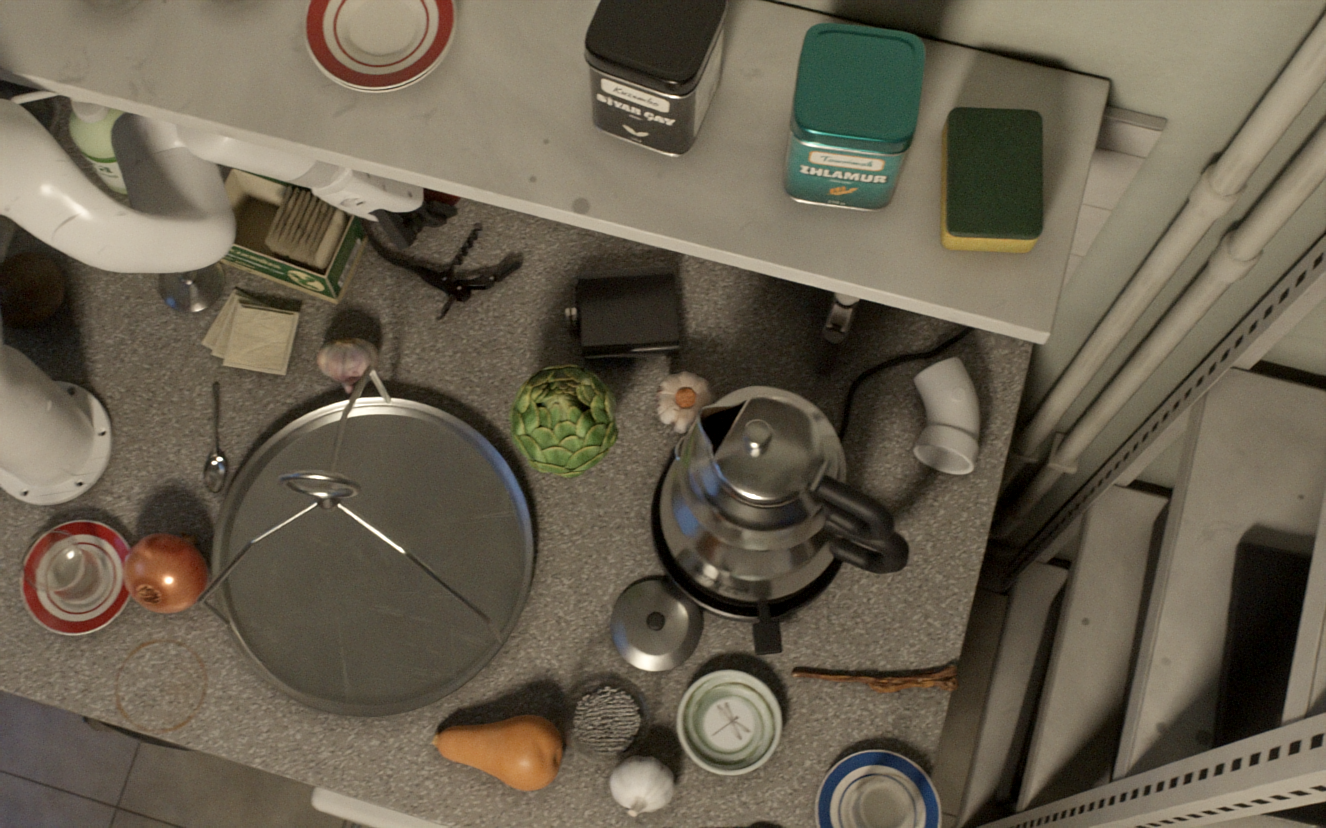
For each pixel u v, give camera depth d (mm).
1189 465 1588
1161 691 1532
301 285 1738
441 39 1257
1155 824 1439
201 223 1345
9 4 1310
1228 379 1605
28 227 1310
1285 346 1581
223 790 2534
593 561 1665
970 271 1205
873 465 1674
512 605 1654
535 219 1765
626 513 1676
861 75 1125
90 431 1708
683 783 1603
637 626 1630
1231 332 1587
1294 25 1117
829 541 1528
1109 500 2025
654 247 1749
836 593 1642
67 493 1706
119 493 1713
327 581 1672
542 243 1757
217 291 1759
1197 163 1318
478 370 1725
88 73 1289
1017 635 2425
